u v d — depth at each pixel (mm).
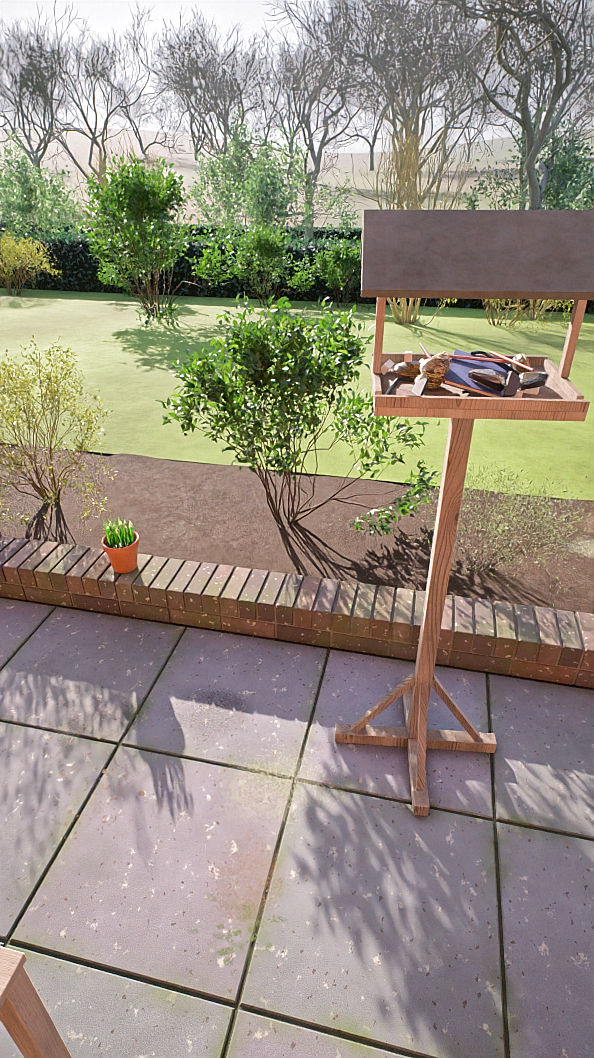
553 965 1441
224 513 3262
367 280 1068
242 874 1625
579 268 1060
